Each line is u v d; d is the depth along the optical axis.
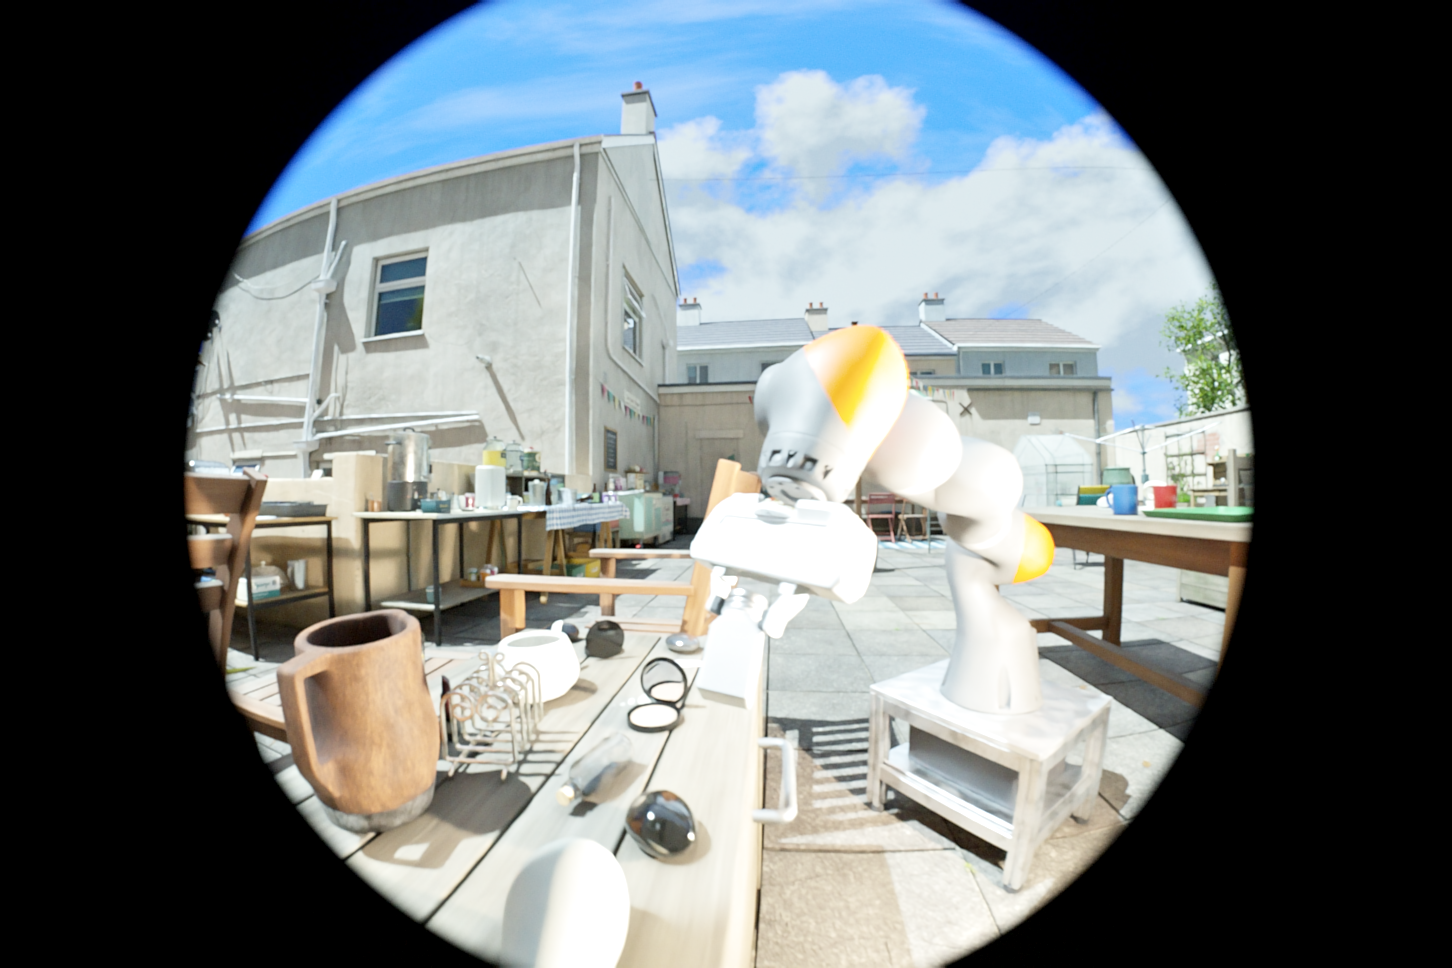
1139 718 1.426
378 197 6.768
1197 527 0.897
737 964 0.391
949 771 1.022
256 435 6.934
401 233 6.671
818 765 1.366
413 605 2.485
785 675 2.107
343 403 6.692
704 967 0.243
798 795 1.217
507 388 6.345
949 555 1.096
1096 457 8.692
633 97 8.884
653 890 0.313
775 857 0.980
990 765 0.934
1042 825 0.825
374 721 0.348
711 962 0.247
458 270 6.506
